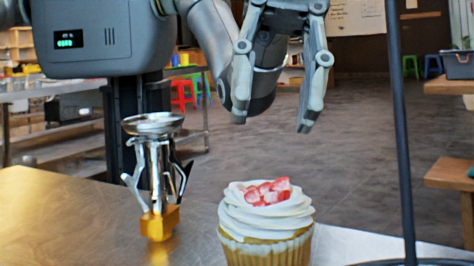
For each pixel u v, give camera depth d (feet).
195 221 1.209
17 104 19.759
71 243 1.120
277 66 2.023
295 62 25.606
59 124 15.983
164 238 1.103
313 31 1.270
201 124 17.529
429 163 10.548
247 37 1.235
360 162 11.006
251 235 0.866
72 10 3.011
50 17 3.044
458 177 5.327
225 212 0.942
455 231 6.949
